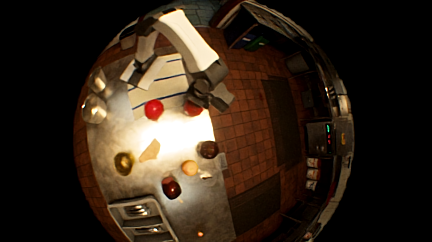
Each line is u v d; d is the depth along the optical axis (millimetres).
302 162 2483
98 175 431
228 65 1746
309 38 1370
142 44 280
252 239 1966
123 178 498
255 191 1917
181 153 614
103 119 455
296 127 2347
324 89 1559
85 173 924
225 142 1712
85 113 329
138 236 470
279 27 1147
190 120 631
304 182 2591
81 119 905
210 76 278
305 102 2457
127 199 497
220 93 353
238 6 985
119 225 375
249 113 1862
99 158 442
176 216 594
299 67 2057
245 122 1837
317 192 2654
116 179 481
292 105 2312
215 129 1664
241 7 964
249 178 1864
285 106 2213
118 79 477
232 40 1593
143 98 540
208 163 664
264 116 1978
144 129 547
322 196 2419
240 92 1810
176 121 605
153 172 561
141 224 451
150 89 552
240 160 1804
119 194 480
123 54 1138
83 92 850
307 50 1490
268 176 2020
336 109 1779
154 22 156
